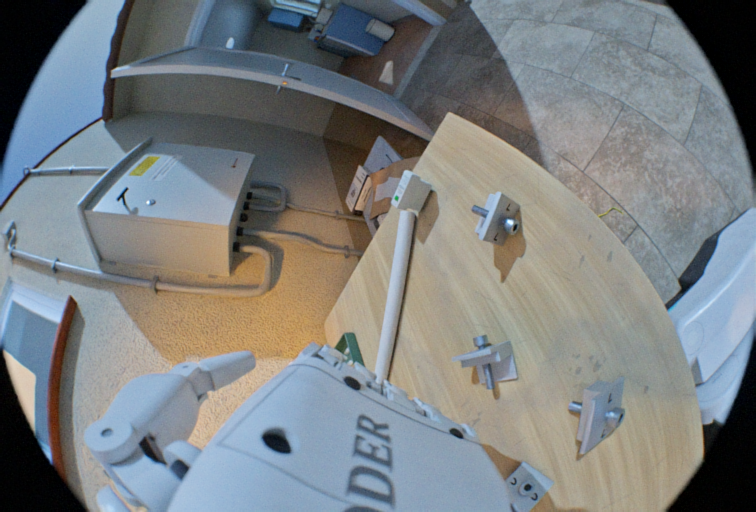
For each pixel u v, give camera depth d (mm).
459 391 191
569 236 123
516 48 716
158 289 404
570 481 62
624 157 394
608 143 443
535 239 149
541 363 128
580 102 507
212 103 1263
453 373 203
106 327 248
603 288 97
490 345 174
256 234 664
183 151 550
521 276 158
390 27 1987
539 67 634
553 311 129
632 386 58
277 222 828
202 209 442
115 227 297
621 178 420
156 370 292
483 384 170
